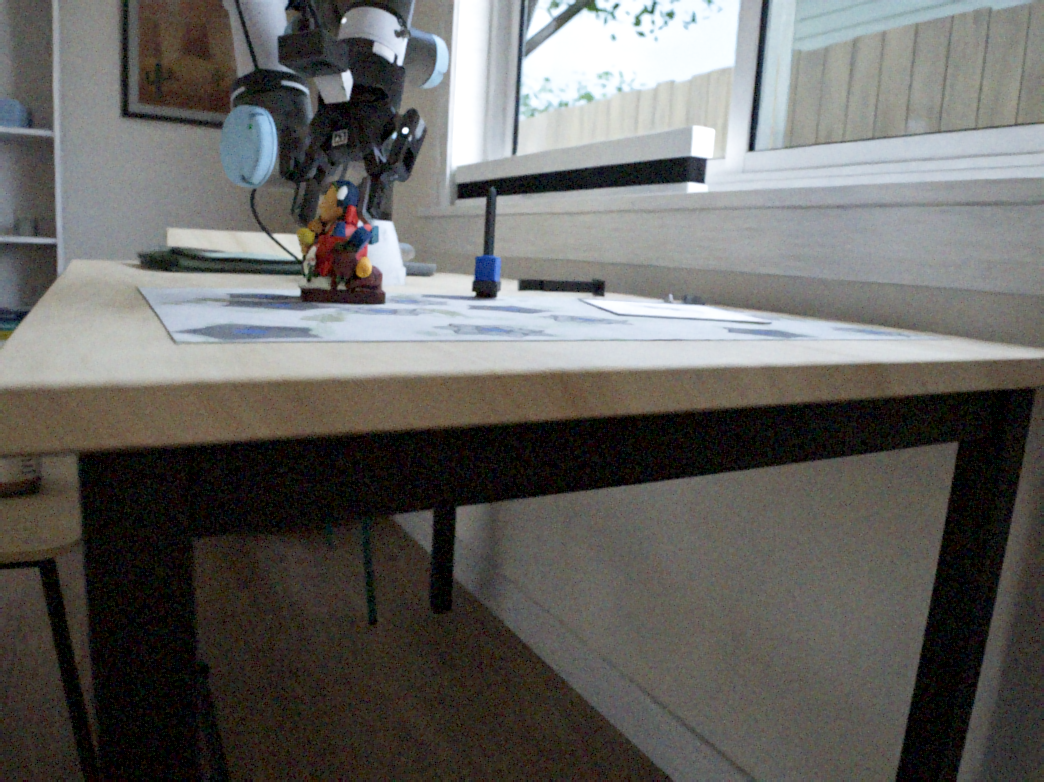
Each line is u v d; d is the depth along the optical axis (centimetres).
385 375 29.1
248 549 193.5
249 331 38.6
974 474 61.8
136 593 28.6
